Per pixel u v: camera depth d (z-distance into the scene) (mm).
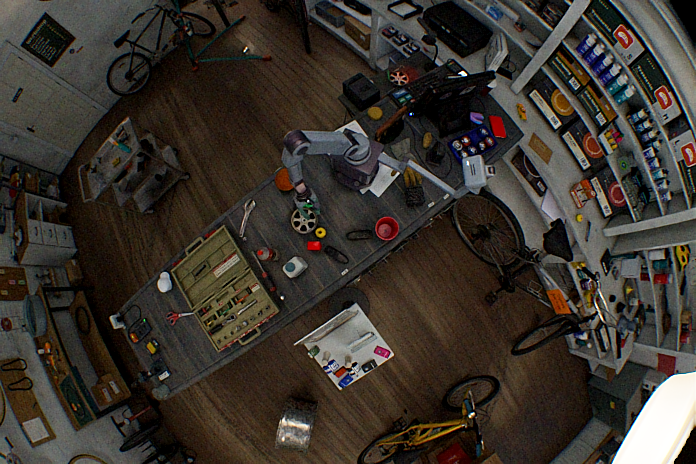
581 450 1208
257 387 2111
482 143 1229
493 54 1215
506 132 1257
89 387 1896
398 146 1294
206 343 1316
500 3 989
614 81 542
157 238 2389
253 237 1351
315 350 990
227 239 1360
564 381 1709
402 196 1289
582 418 1542
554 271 1807
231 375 2149
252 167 2345
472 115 1255
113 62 2076
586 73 765
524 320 1895
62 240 2321
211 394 2146
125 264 2413
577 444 1350
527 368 1822
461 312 1993
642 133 536
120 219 2489
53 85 1698
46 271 2148
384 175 1310
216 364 1296
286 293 1299
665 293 597
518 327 1896
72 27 1322
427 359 1980
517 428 1728
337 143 866
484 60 1388
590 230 1166
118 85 2576
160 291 1383
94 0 1263
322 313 2129
